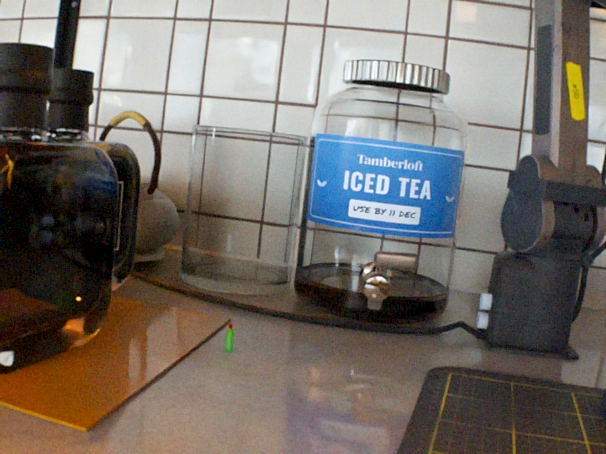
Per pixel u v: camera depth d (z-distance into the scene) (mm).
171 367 443
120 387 387
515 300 572
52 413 334
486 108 808
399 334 596
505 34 793
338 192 611
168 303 614
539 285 565
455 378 476
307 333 569
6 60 379
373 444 356
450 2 805
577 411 419
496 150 811
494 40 797
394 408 413
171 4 882
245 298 672
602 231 575
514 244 576
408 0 816
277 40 856
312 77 852
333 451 342
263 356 493
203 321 559
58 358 419
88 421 332
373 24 828
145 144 910
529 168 562
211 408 382
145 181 760
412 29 818
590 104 779
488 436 371
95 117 925
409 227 599
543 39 571
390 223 597
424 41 816
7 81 379
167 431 342
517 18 787
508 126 805
